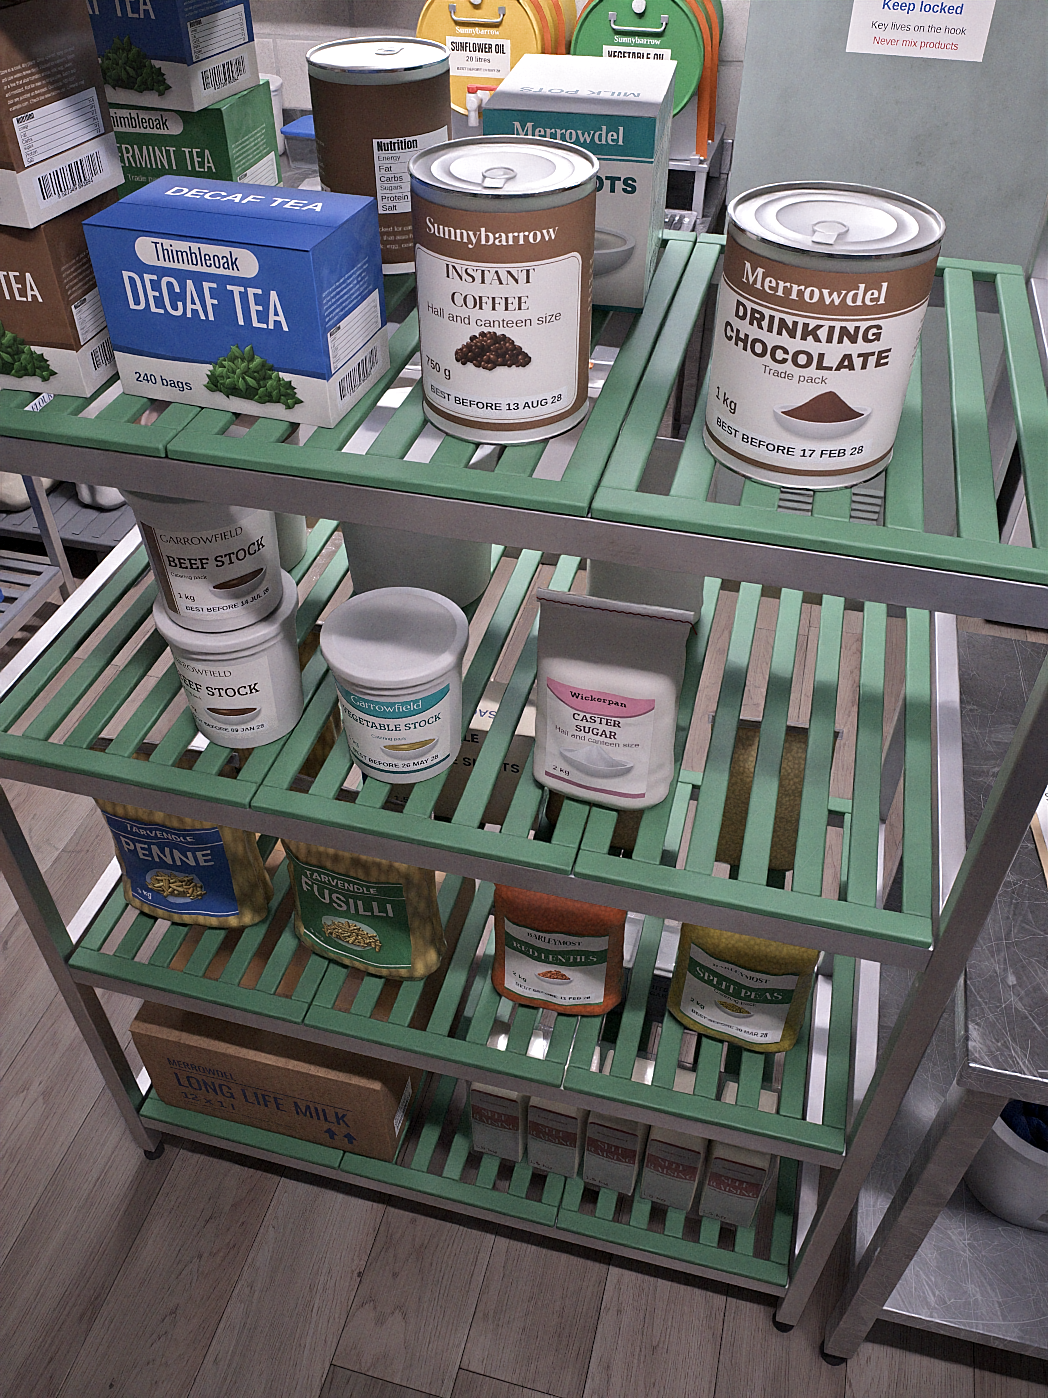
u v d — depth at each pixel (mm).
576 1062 1347
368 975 1438
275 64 2961
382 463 830
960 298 1059
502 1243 1729
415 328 1006
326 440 856
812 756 1167
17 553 2837
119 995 2059
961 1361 1600
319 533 1474
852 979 1432
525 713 1524
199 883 1420
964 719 1354
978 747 1318
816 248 705
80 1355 1606
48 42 777
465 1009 1857
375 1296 1671
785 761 1429
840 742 2553
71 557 3098
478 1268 1701
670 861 1577
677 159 2526
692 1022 1354
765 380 761
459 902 1905
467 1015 1849
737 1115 1295
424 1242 1730
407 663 1044
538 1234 1740
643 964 1450
